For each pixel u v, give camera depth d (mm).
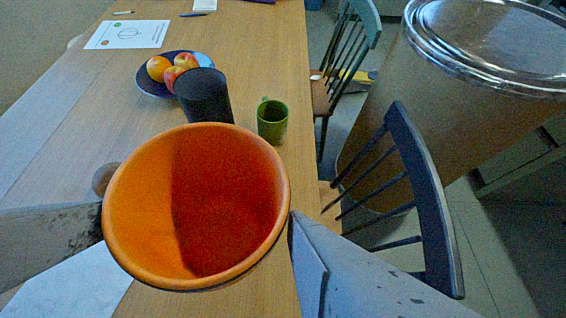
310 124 638
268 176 118
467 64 576
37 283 400
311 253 50
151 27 907
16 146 565
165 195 125
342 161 1300
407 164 498
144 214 107
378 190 573
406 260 1141
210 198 161
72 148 567
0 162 538
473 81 564
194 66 675
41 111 634
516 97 545
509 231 1242
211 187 153
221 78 454
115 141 583
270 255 440
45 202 486
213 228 159
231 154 126
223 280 72
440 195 397
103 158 553
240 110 660
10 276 55
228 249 152
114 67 756
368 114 955
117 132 600
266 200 136
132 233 92
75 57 781
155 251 108
